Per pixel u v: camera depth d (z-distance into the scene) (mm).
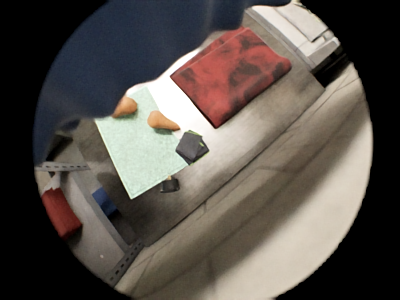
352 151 168
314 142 286
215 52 596
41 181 1167
